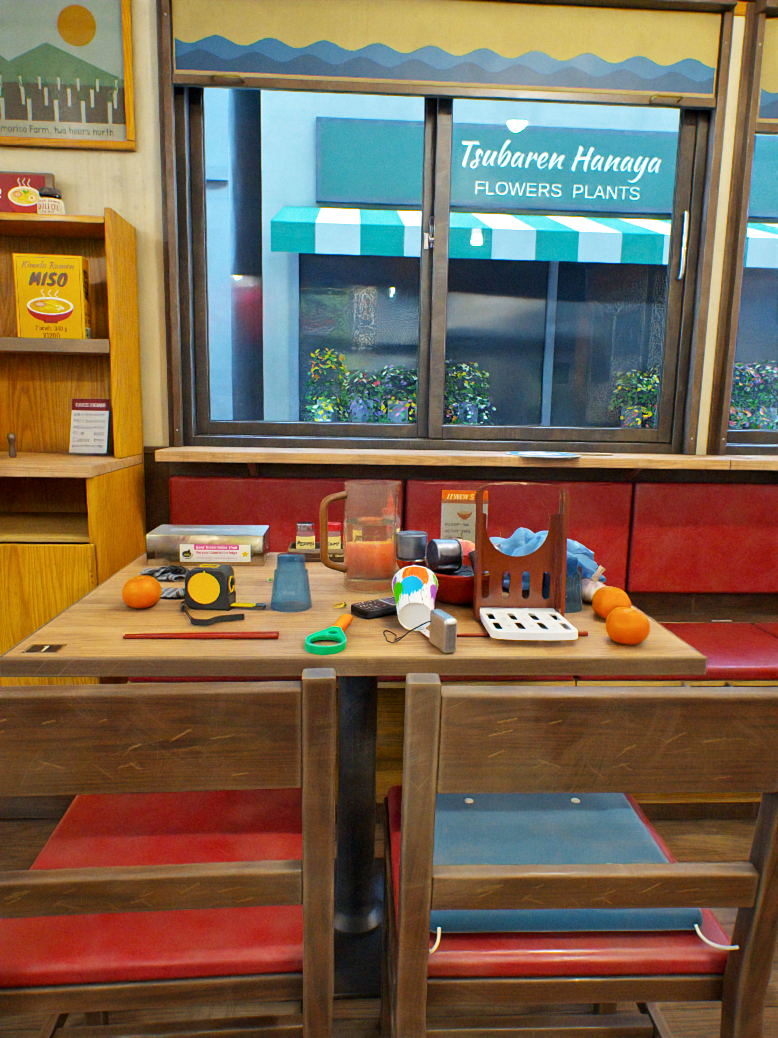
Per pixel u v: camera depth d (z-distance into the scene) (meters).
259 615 1.161
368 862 1.381
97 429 1.890
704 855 1.666
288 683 0.657
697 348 2.022
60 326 1.762
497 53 1.879
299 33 1.844
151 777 0.660
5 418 1.960
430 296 2.057
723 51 1.899
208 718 0.648
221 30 1.833
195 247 2.000
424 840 0.683
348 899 1.384
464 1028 0.968
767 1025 1.207
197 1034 0.954
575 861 0.899
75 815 1.025
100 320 1.933
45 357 1.940
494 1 1.858
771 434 2.180
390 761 1.715
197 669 0.967
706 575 2.107
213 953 0.776
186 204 1.937
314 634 1.035
